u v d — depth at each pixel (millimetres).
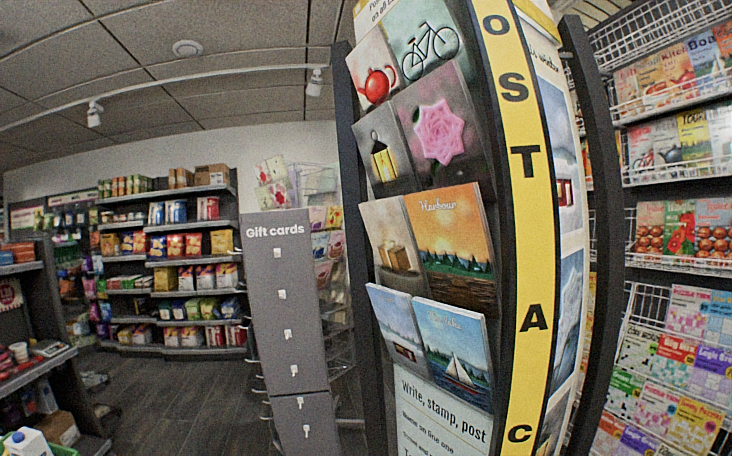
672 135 703
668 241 758
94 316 2359
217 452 1265
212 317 2602
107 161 2731
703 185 614
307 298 935
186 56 1504
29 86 1087
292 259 928
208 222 2607
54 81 1190
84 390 953
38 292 911
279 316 915
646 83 758
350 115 460
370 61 388
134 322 2527
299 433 916
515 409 201
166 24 1159
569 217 325
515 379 202
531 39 316
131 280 2478
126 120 2205
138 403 1619
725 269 495
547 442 329
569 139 344
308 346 933
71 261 1119
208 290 2565
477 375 269
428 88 282
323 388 940
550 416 321
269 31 1476
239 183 3097
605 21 879
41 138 1867
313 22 1453
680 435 477
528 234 199
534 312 198
